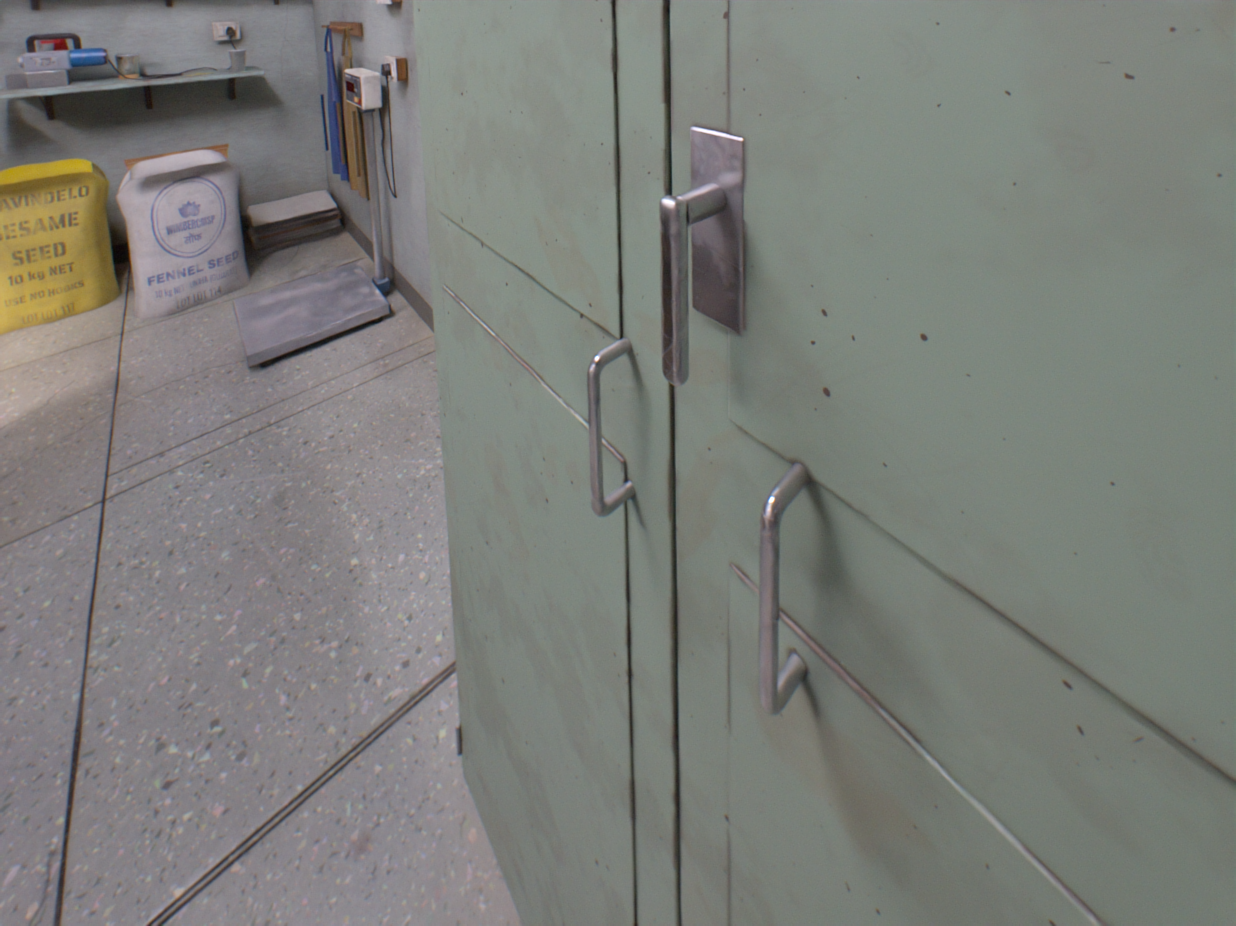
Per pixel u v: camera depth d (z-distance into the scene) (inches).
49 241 83.19
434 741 35.41
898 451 9.79
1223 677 6.83
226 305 87.90
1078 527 7.84
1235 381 6.52
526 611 22.64
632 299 15.50
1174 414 6.95
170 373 71.84
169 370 72.44
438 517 50.82
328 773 34.09
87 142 99.11
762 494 12.46
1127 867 7.85
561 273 18.11
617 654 17.57
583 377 17.86
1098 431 7.56
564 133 17.21
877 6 9.37
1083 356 7.62
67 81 91.19
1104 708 7.89
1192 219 6.67
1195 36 6.52
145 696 38.11
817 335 10.85
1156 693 7.34
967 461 8.91
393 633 41.56
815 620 11.65
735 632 13.36
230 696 38.00
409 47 76.31
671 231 11.42
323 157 125.03
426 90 26.40
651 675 16.43
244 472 56.25
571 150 17.00
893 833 10.55
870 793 10.86
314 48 122.29
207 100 110.24
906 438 9.65
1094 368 7.53
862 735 10.88
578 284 17.38
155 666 39.84
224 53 111.54
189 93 108.27
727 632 13.74
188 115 108.40
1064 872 8.47
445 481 29.43
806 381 11.14
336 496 53.25
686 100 13.18
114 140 101.49
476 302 24.05
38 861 30.82
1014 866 8.91
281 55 118.18
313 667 39.55
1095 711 7.98
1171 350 6.92
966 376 8.81
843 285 10.32
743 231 12.05
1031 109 7.82
